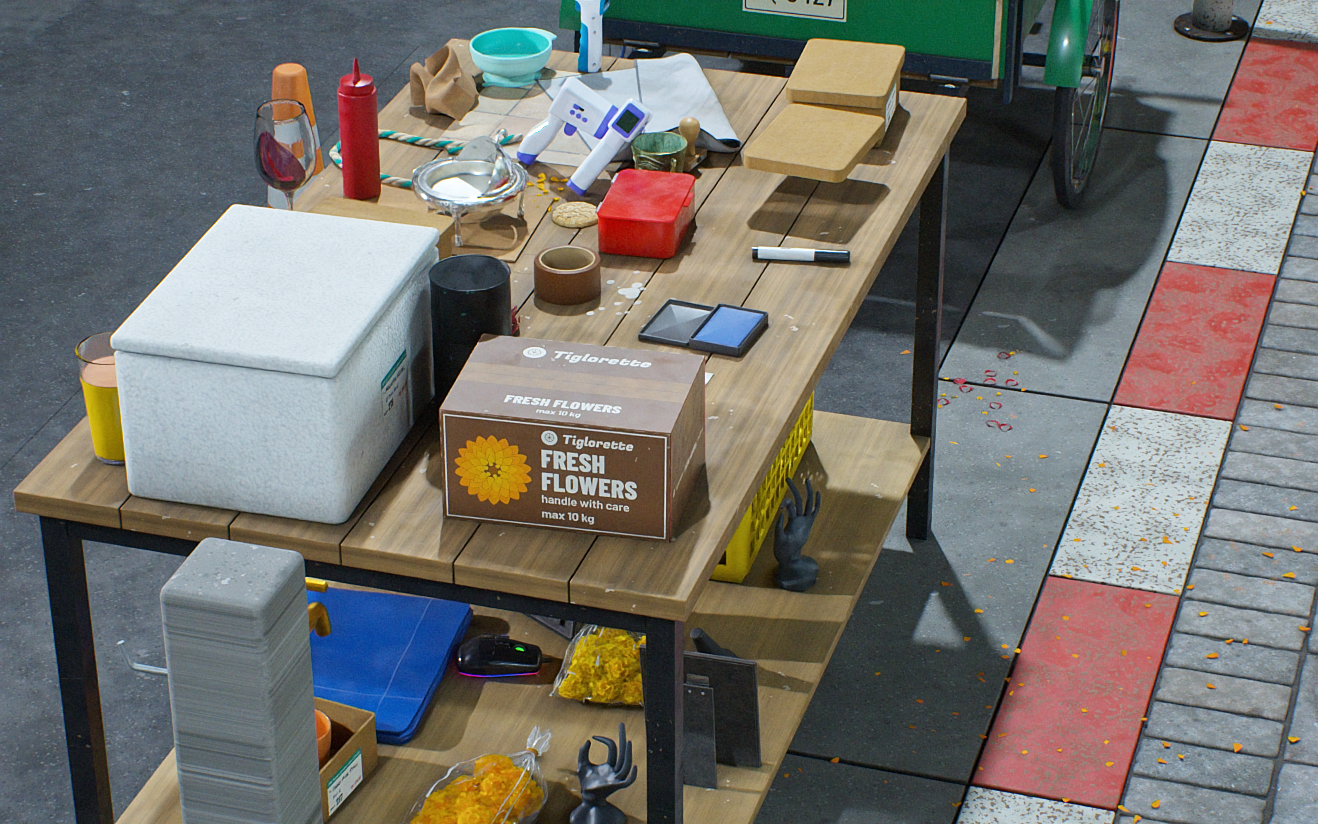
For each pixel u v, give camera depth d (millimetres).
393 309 3681
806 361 3965
